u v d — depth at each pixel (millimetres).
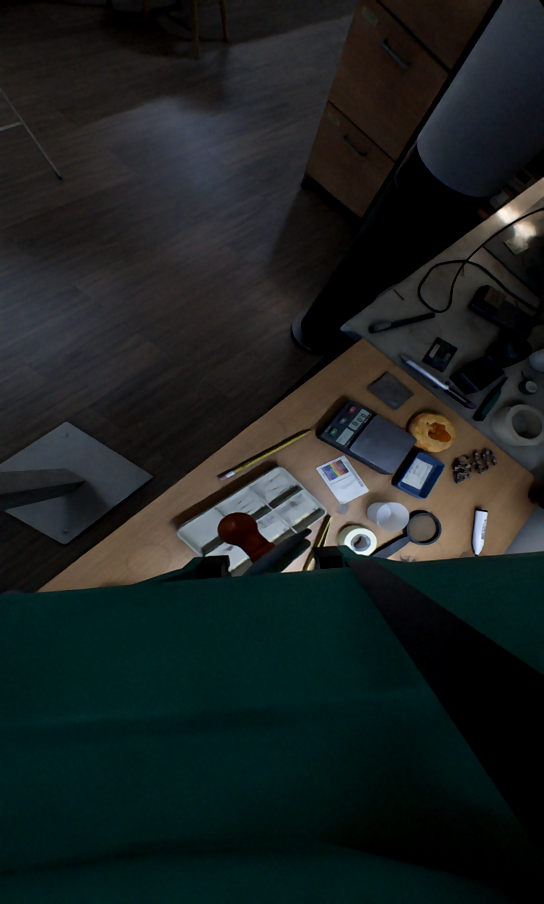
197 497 350
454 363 510
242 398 1164
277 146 1398
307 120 1470
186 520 343
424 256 713
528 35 357
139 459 1035
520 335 550
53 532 926
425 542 410
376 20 837
